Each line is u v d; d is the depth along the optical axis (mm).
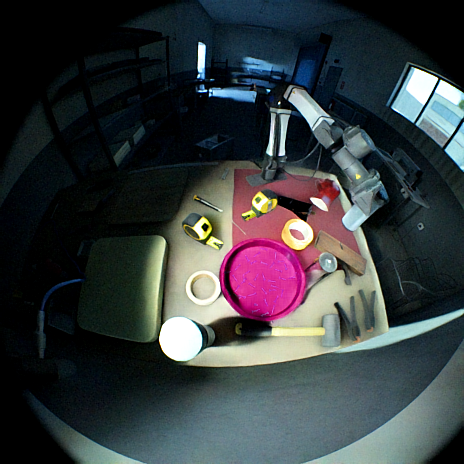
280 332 429
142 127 1252
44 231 441
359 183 364
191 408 206
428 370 142
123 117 1204
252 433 139
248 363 406
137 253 455
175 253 517
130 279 417
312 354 435
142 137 1298
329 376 335
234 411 208
